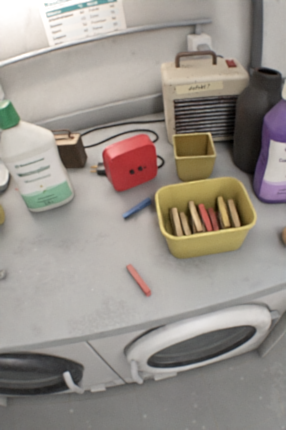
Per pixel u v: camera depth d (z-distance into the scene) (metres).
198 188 0.584
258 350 1.213
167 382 1.199
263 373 1.150
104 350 0.797
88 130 0.904
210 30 0.758
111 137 0.851
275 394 1.073
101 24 0.701
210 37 0.734
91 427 1.096
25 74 0.762
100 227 0.645
